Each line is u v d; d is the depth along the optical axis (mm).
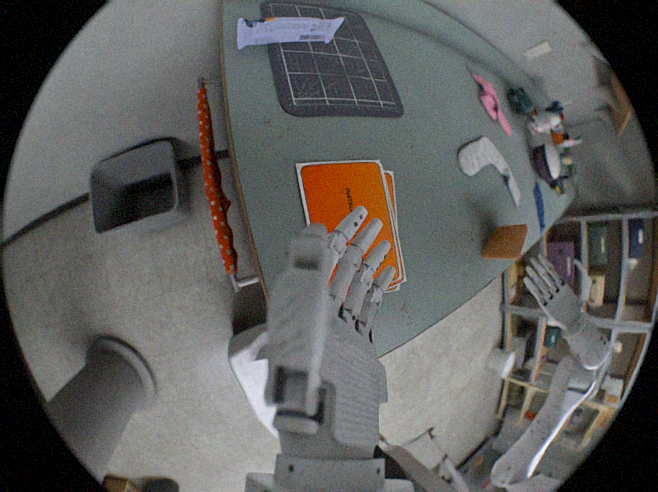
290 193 265
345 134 295
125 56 227
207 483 856
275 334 63
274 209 257
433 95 379
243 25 188
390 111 325
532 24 258
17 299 399
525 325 2123
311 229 100
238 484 947
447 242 372
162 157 681
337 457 68
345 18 299
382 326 315
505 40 380
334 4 293
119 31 158
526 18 245
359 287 170
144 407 754
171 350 903
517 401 1997
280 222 260
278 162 259
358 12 315
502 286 2058
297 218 268
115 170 581
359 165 299
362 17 318
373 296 180
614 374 805
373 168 308
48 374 467
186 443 860
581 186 1235
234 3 218
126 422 506
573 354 273
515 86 650
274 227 257
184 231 957
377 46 324
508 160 508
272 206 256
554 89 615
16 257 417
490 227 438
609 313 1029
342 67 293
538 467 1268
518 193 508
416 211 342
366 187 302
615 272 979
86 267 715
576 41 220
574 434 970
